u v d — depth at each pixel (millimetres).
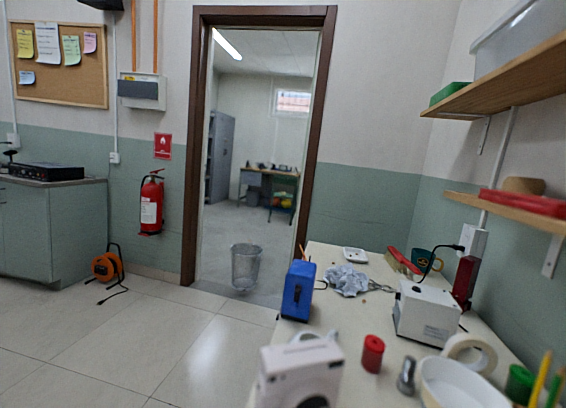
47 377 1148
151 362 1265
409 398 444
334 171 1568
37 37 1888
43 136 2046
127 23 1736
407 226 1518
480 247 784
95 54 1812
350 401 423
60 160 2045
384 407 421
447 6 1317
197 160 1812
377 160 1502
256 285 2094
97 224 1925
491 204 474
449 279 963
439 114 933
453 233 985
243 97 5035
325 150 1562
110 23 1765
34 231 1627
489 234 769
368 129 1488
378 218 1550
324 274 855
